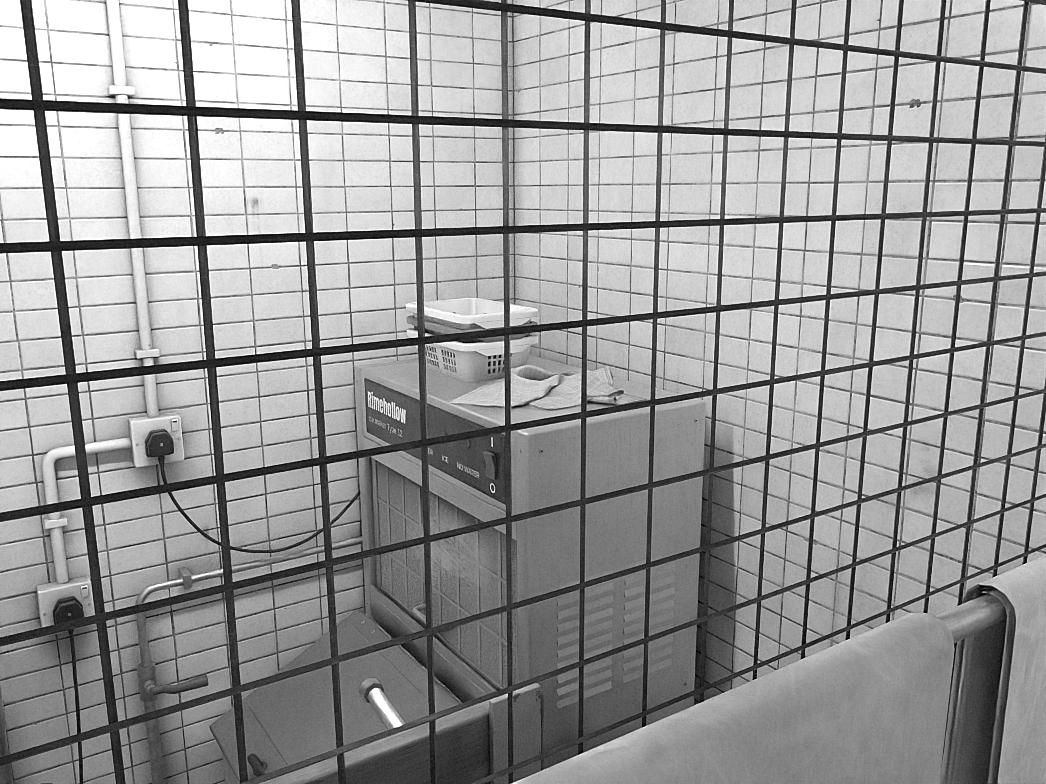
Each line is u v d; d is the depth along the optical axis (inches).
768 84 54.18
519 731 22.14
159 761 68.54
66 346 13.57
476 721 21.60
